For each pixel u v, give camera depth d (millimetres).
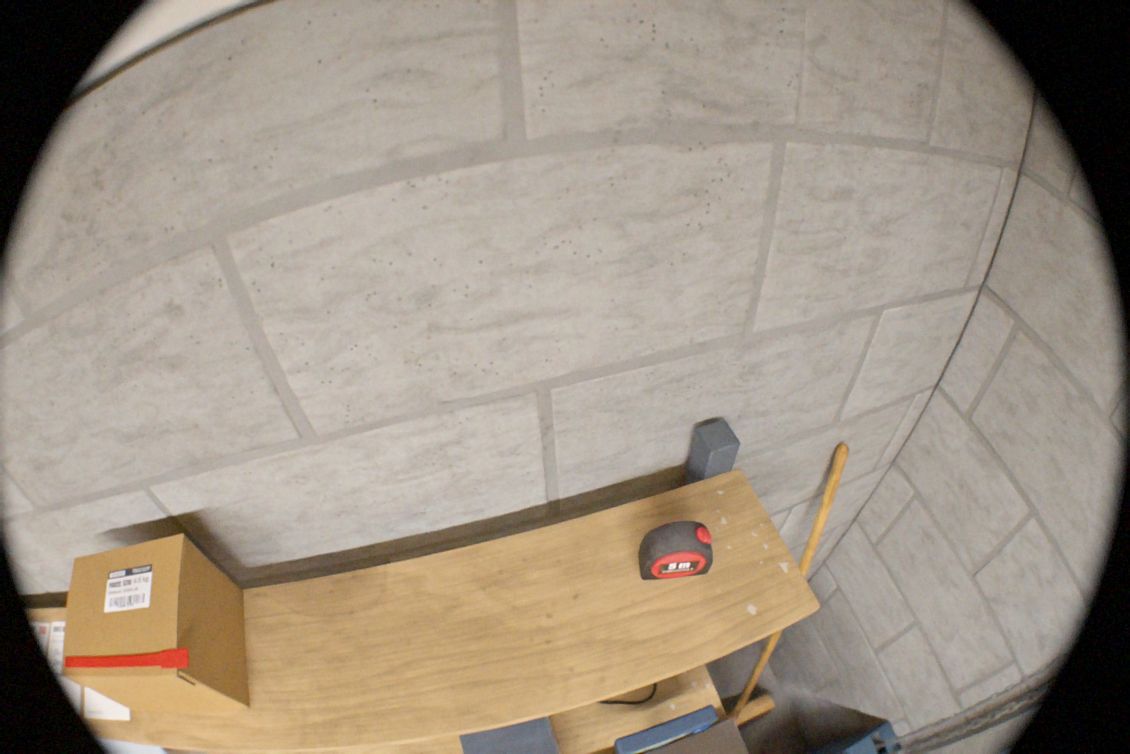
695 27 283
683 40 290
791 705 1489
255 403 396
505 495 583
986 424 650
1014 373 571
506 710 409
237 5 181
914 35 298
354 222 324
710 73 312
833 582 1203
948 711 723
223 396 380
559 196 357
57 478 356
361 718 397
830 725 1230
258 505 480
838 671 1195
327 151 283
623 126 330
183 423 381
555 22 264
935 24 288
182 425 382
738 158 370
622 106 319
